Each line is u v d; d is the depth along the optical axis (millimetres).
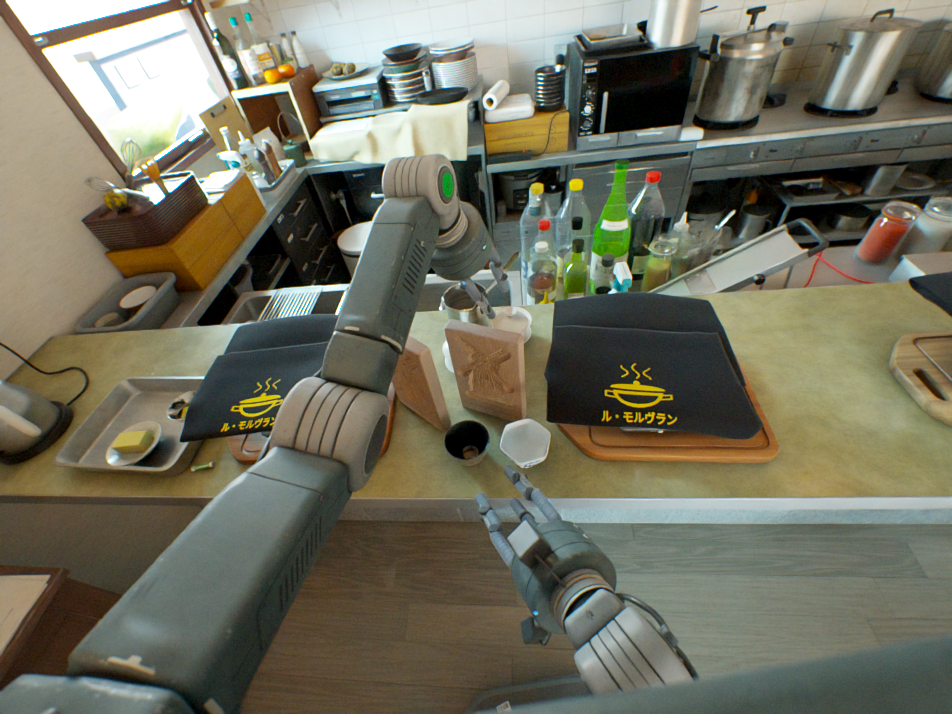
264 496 285
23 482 835
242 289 1717
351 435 351
